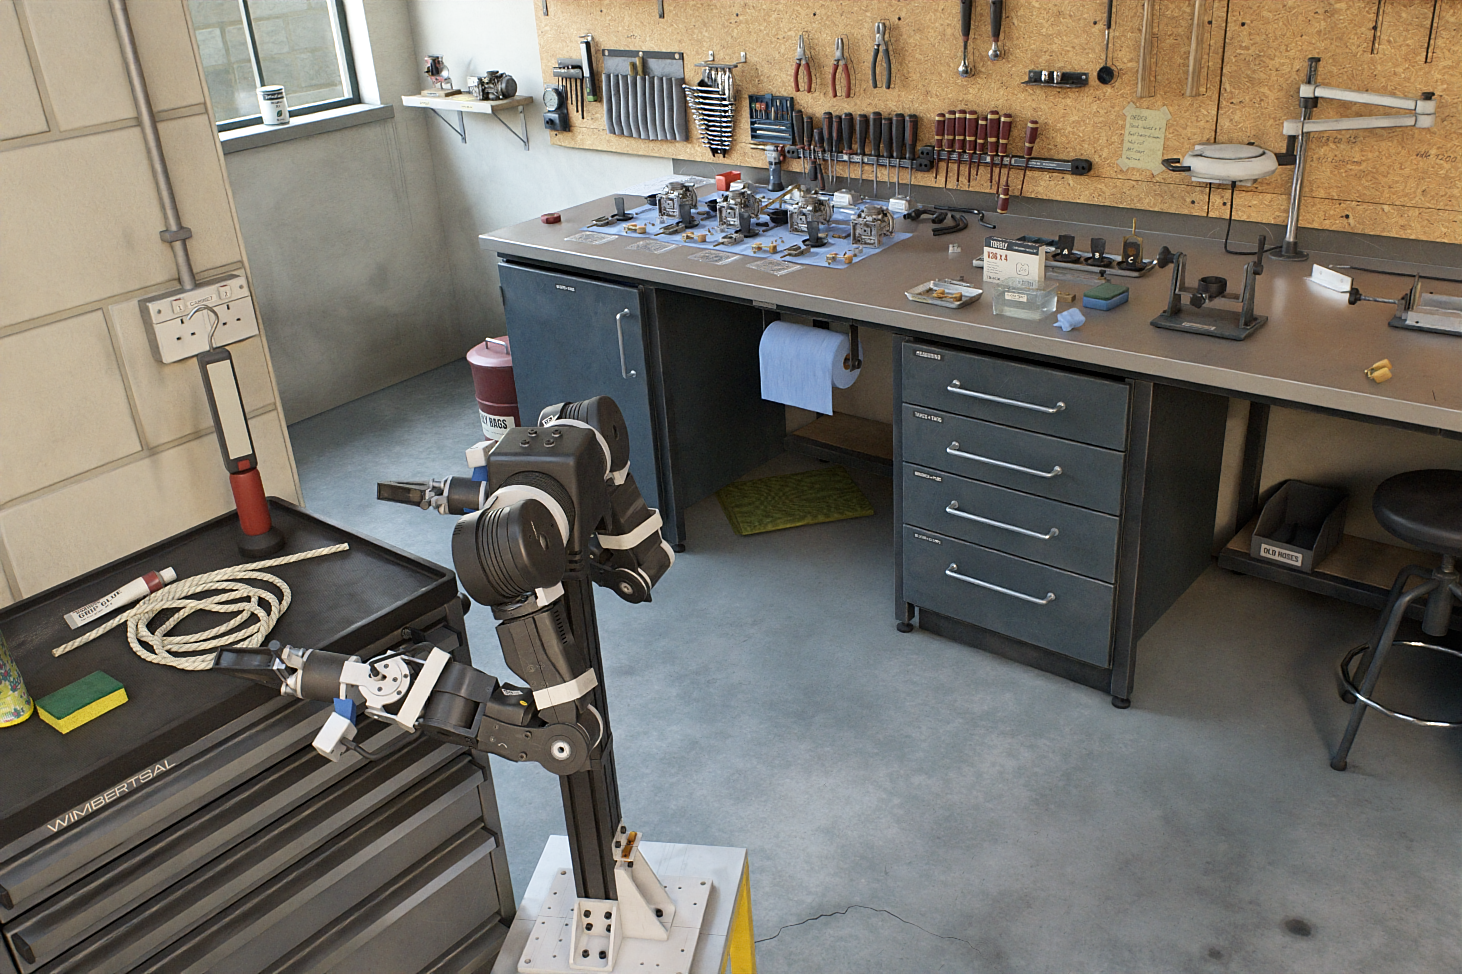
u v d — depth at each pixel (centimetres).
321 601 172.6
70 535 181.6
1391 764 280.5
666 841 273.1
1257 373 247.6
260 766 157.0
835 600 356.9
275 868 162.4
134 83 171.6
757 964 241.1
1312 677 310.8
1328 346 258.0
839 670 326.2
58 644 166.9
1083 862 259.7
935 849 265.7
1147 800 275.1
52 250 170.6
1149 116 326.8
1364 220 303.9
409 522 417.2
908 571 327.7
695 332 374.7
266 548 184.8
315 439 485.3
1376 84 291.5
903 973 236.9
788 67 391.1
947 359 295.6
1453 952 233.3
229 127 466.0
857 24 370.4
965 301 292.6
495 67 478.2
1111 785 280.2
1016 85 346.6
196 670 159.2
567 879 195.2
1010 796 279.0
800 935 246.9
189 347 184.2
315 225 488.6
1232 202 316.4
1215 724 296.9
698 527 401.3
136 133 175.5
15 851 135.8
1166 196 331.9
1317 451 335.6
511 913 199.8
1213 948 237.6
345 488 444.0
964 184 367.9
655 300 352.5
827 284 316.3
